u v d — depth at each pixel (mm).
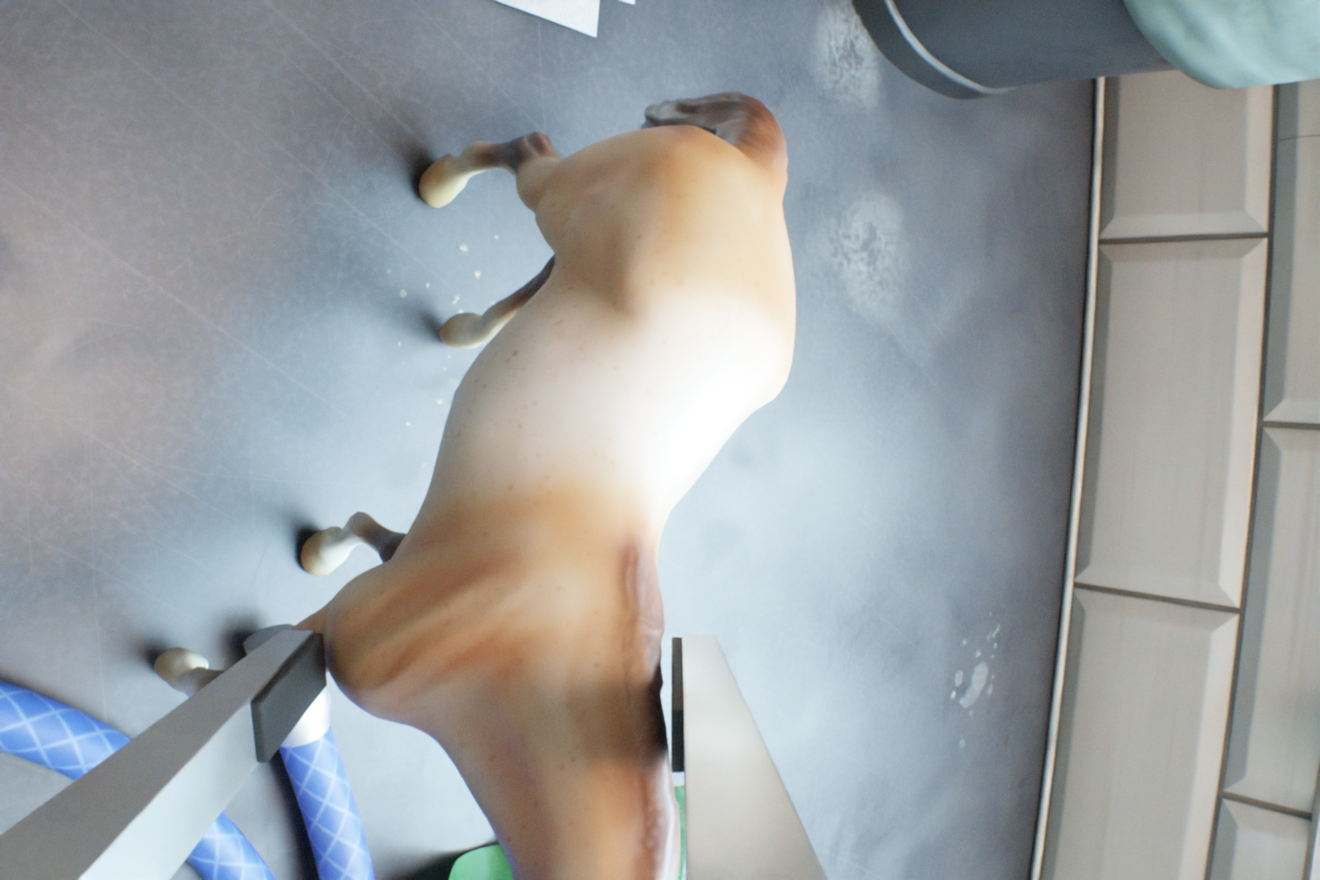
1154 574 564
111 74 235
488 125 309
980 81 462
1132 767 568
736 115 242
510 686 176
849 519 447
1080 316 593
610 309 194
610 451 189
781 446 412
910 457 476
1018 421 547
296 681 180
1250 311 531
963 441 508
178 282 250
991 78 455
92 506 240
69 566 237
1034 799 601
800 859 118
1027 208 540
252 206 262
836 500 440
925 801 512
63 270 231
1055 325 571
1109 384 587
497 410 193
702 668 177
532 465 188
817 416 427
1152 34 366
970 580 523
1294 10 326
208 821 147
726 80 377
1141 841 562
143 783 135
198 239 253
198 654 250
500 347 201
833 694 449
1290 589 512
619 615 179
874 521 460
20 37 220
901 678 486
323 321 278
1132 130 578
